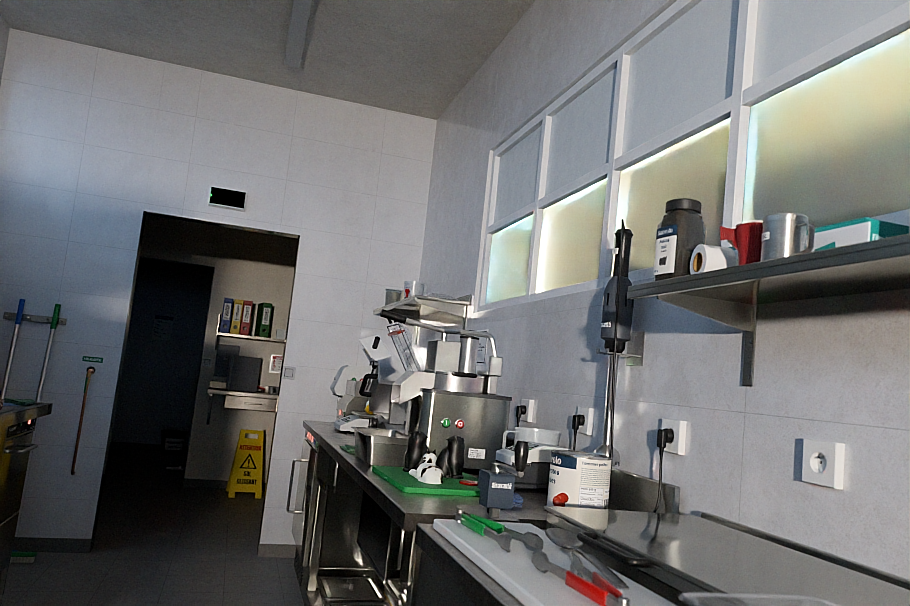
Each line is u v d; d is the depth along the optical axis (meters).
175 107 4.625
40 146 4.392
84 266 4.411
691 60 2.157
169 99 4.618
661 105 2.286
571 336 2.576
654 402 2.018
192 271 9.228
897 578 1.216
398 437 2.399
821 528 1.417
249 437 6.894
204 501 6.137
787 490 1.511
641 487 1.964
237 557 4.506
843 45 1.557
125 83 4.552
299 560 3.812
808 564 1.252
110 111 4.516
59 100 4.440
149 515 5.422
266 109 4.784
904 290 1.309
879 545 1.293
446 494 1.942
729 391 1.723
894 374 1.306
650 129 2.331
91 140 4.473
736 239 1.418
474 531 1.371
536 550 1.280
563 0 3.080
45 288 4.344
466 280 3.906
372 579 3.359
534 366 2.861
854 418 1.375
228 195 4.629
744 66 1.870
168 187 4.577
